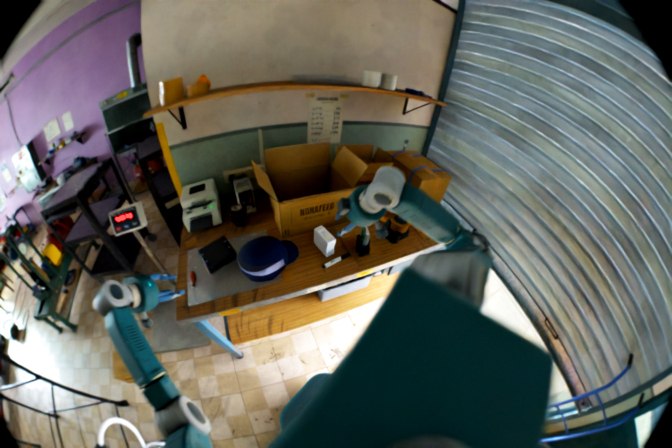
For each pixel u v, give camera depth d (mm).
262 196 1162
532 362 99
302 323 1254
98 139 1691
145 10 266
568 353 564
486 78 776
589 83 247
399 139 1343
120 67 1233
